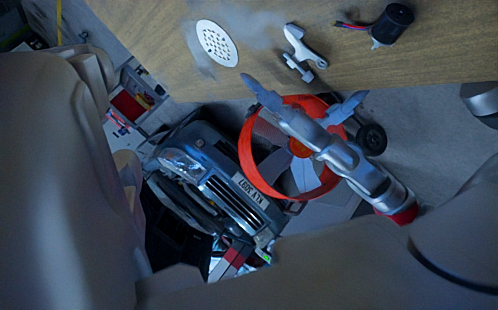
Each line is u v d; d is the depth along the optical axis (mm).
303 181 1730
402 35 304
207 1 474
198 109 3397
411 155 1746
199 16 522
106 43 4134
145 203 3569
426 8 269
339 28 348
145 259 53
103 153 52
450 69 299
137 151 5193
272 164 1675
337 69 402
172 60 765
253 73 553
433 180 1793
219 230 4218
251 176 1663
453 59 289
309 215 2076
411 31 294
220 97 747
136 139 9668
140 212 122
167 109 4809
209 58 622
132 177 145
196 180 2782
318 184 1620
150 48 801
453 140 1453
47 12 5017
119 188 62
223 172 2766
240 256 5037
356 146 438
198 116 3279
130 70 2365
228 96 710
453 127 1393
